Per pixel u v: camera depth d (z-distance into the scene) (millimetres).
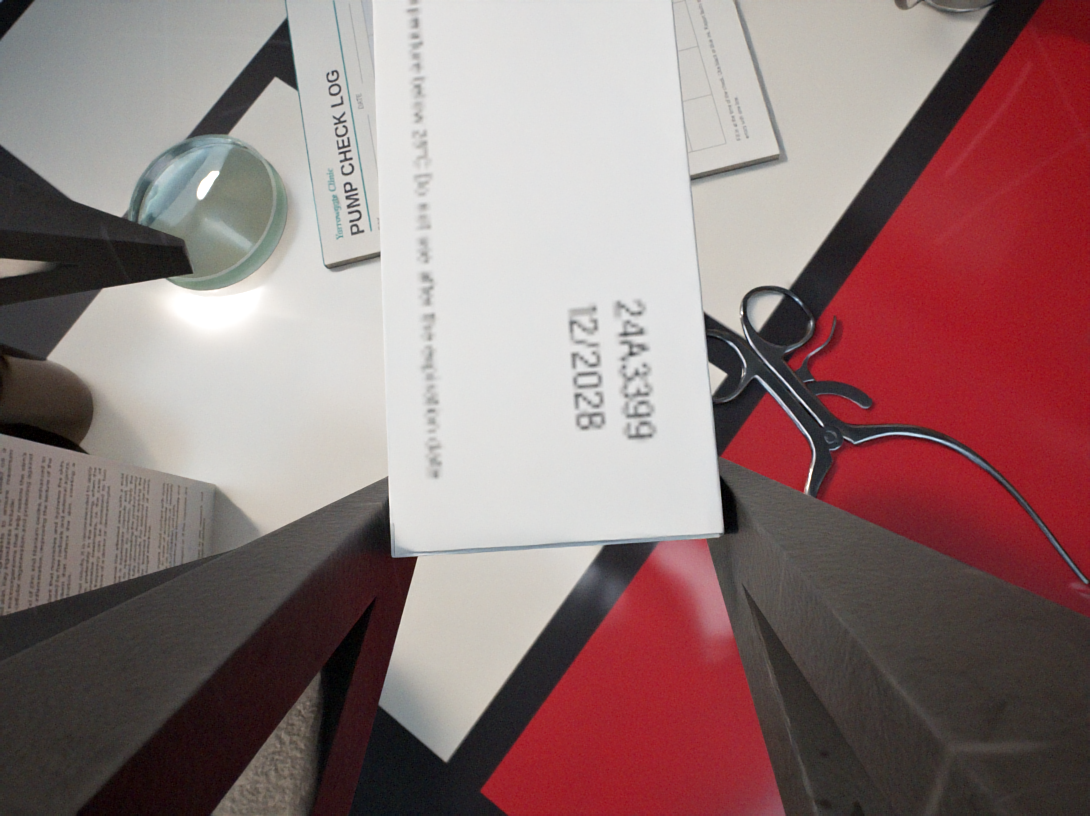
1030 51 365
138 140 414
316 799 75
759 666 84
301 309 384
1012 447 332
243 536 365
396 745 339
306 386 376
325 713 81
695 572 338
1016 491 326
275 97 409
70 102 424
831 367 348
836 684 62
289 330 382
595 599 340
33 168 419
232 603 68
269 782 76
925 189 358
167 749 52
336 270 385
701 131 370
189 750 54
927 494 332
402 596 99
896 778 52
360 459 365
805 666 69
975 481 331
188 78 418
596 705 332
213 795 58
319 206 387
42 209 134
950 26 372
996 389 337
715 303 359
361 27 404
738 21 379
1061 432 331
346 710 82
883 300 350
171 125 413
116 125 418
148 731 51
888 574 65
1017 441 332
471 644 343
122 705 54
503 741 334
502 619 343
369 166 388
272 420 374
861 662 56
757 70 379
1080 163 352
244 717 62
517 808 328
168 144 411
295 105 407
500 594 346
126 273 150
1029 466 329
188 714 54
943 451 335
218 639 62
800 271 358
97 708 53
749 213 366
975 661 52
